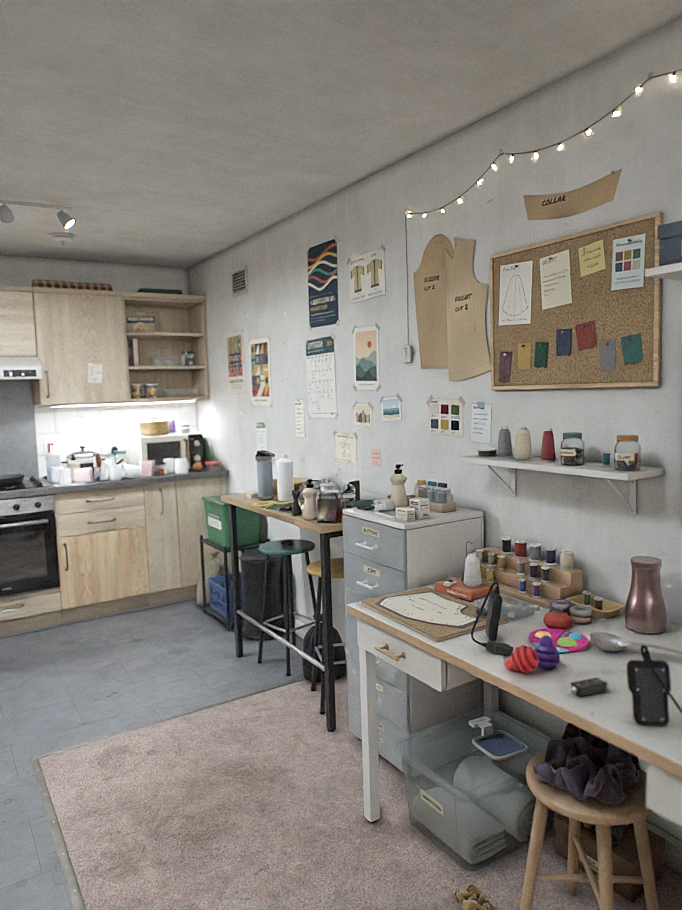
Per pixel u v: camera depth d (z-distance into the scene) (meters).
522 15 1.736
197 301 4.811
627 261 1.941
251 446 4.339
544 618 1.919
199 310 4.893
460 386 2.607
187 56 1.891
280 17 1.709
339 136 2.524
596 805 1.559
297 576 3.922
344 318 3.277
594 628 1.893
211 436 4.936
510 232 2.329
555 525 2.260
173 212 3.501
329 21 1.735
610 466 1.974
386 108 2.285
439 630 1.884
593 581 2.146
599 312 2.035
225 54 1.887
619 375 1.993
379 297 3.017
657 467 1.927
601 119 1.994
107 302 4.458
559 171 2.136
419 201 2.731
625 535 2.033
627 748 1.307
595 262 2.032
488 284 2.438
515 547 2.315
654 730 1.332
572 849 1.842
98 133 2.422
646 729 1.337
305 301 3.592
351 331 3.233
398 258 2.877
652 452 1.936
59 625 4.245
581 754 1.685
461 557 2.480
